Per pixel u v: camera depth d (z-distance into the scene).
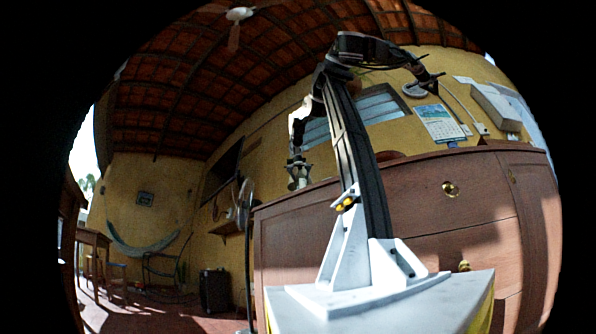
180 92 0.996
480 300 0.070
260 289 0.726
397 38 0.620
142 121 1.083
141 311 0.776
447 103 0.584
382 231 0.238
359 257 0.213
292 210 0.687
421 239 0.390
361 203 0.239
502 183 0.211
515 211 0.175
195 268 2.541
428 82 0.226
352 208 0.264
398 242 0.227
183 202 2.856
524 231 0.142
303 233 0.632
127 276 1.464
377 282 0.198
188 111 1.630
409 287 0.149
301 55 1.201
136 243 1.776
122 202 1.474
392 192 0.458
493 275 0.109
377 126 0.952
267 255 0.730
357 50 0.156
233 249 1.714
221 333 0.904
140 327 0.514
